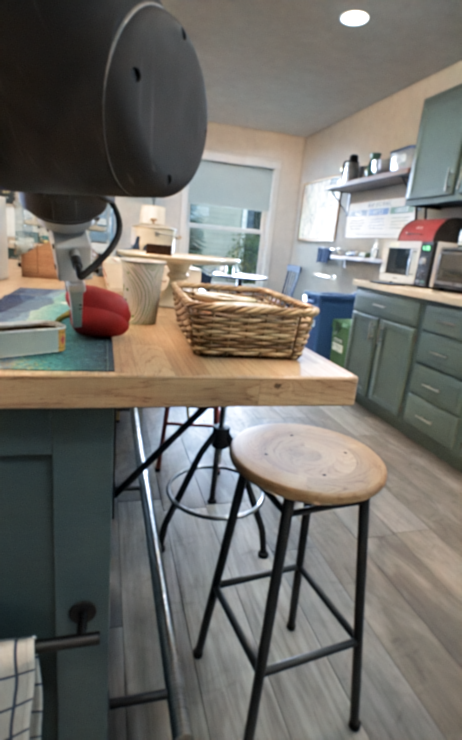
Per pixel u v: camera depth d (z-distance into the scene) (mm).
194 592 1384
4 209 1209
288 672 1147
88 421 516
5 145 266
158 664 1137
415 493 2097
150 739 964
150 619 1271
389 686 1132
